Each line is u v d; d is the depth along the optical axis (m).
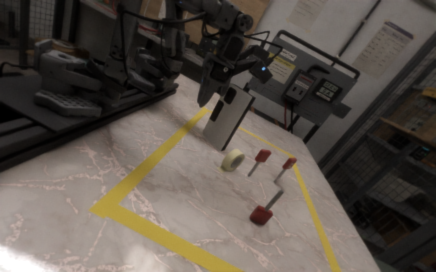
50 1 2.026
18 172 0.249
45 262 0.190
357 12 1.595
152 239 0.255
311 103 1.359
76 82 0.315
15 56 1.910
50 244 0.203
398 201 1.708
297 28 1.713
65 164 0.289
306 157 0.853
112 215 0.257
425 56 1.555
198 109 0.742
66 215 0.233
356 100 1.838
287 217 0.427
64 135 0.312
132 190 0.304
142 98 0.509
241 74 1.943
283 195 0.497
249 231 0.343
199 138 0.550
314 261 0.354
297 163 0.739
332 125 1.963
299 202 0.504
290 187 0.551
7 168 0.243
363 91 1.799
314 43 1.731
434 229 0.946
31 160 0.270
